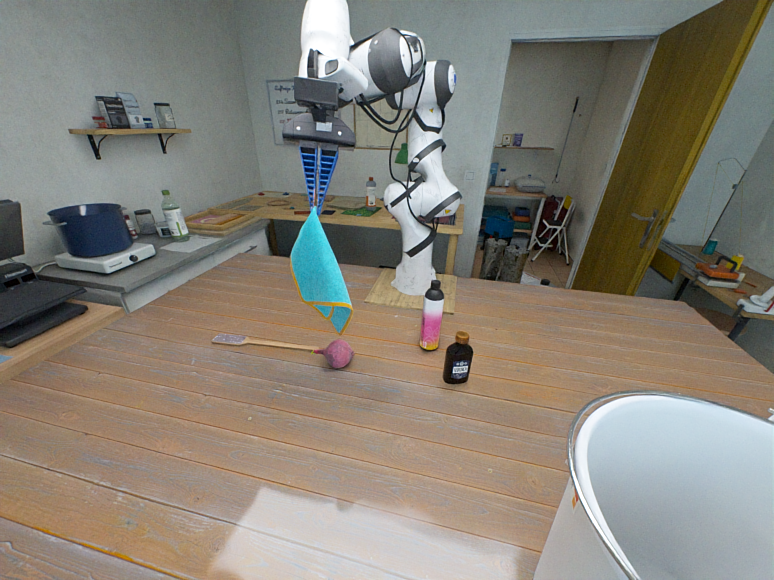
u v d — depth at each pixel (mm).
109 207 1471
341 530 501
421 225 1107
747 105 1987
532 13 2016
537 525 512
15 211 1089
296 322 1023
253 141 2800
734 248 2140
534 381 804
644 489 437
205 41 2173
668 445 401
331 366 840
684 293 2535
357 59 599
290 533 496
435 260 2959
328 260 590
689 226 2364
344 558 469
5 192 1314
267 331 976
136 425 666
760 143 2055
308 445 632
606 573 253
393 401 737
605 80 3635
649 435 399
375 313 1081
